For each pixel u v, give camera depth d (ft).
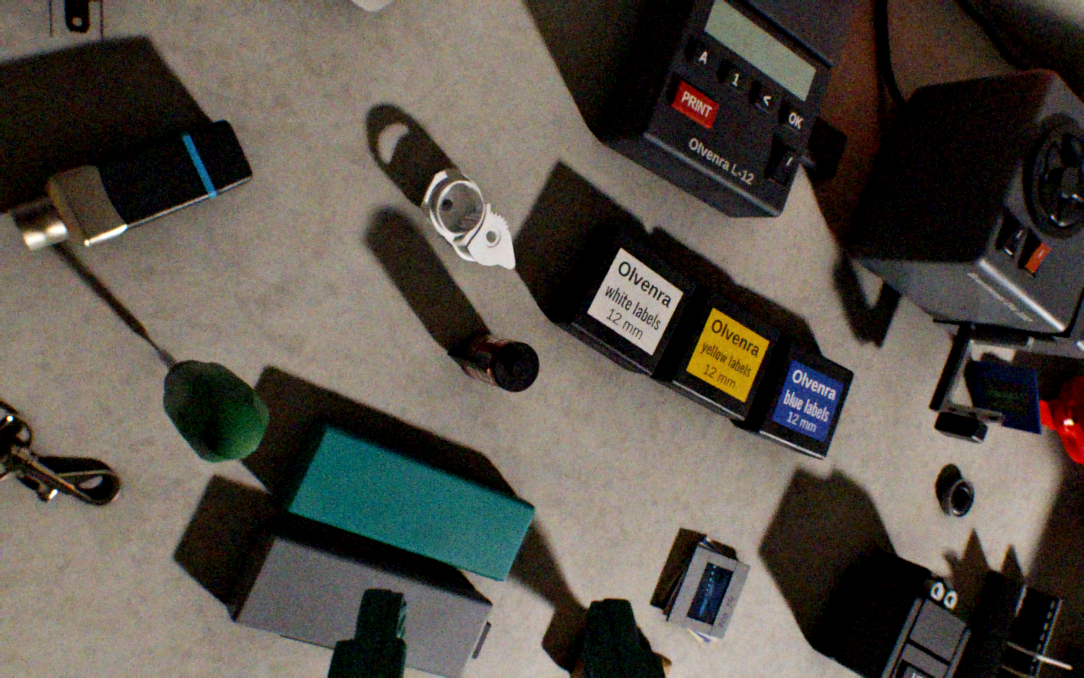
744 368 1.759
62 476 1.241
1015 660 2.388
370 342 1.458
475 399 1.564
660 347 1.652
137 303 1.281
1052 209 1.725
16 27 1.173
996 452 2.327
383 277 1.457
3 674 1.248
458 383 1.544
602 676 0.701
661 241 1.724
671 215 1.729
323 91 1.377
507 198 1.552
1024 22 2.125
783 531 1.974
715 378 1.725
